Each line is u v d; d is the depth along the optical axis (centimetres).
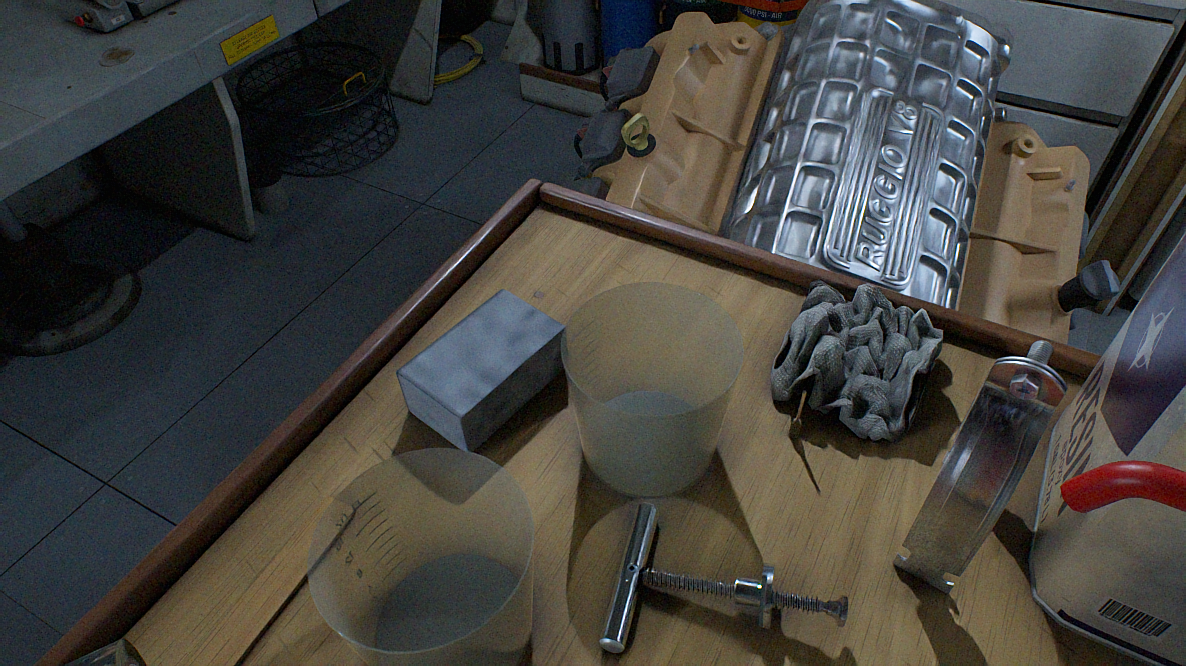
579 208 67.5
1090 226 174.2
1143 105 170.0
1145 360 38.0
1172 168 160.6
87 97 145.4
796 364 52.6
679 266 63.3
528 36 278.0
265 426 169.3
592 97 245.0
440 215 218.7
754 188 111.1
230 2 176.6
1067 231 116.4
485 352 51.8
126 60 158.7
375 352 55.7
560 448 51.3
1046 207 119.4
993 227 117.9
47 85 152.3
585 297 61.1
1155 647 40.1
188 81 161.0
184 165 201.8
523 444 51.6
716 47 123.4
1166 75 158.3
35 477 161.9
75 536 152.3
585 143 123.8
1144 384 36.8
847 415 50.5
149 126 197.4
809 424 52.1
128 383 178.7
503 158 237.3
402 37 244.0
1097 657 41.4
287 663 42.2
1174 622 38.4
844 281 59.3
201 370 180.9
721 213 113.6
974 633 42.4
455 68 276.2
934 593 44.0
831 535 46.5
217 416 171.5
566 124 249.6
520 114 254.3
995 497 37.6
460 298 61.3
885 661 41.5
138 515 155.1
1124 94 160.5
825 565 45.2
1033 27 160.5
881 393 50.5
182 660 42.4
